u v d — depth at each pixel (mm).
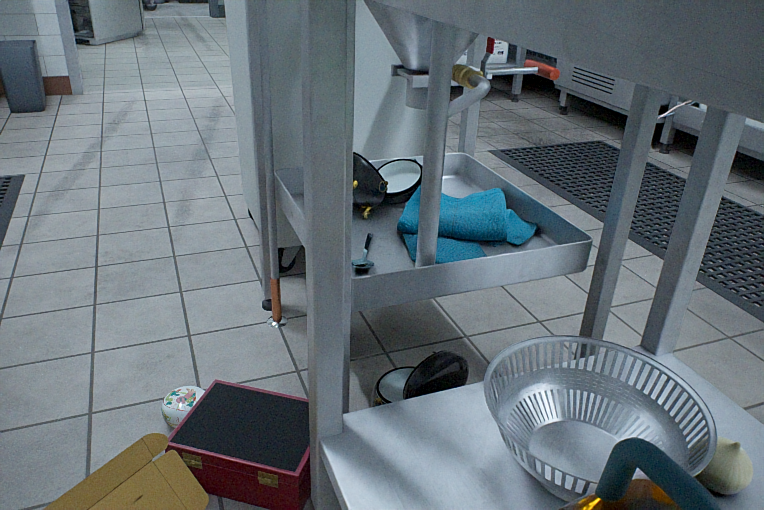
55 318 1438
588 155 2636
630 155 986
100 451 1085
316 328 772
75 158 2395
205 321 1450
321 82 634
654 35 223
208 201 2074
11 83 2836
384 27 1022
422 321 1484
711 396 970
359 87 1469
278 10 1323
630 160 987
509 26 306
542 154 2635
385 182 1249
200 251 1757
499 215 1227
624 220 1038
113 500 856
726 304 1607
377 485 790
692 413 933
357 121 1507
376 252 1143
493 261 1021
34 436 1110
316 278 739
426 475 807
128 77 3653
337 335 788
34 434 1114
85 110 2995
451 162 1492
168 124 2841
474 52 1394
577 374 904
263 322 1455
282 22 1337
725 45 197
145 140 2622
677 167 2570
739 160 2685
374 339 1411
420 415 907
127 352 1335
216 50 4532
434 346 1396
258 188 1355
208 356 1333
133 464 892
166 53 4358
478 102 1455
